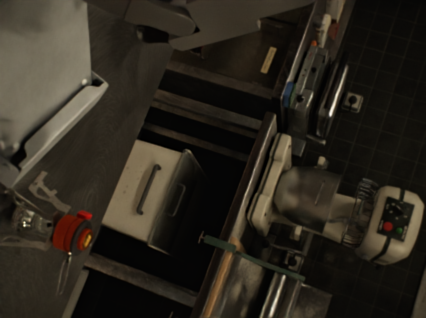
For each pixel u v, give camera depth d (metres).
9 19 0.214
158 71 0.773
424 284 2.447
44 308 0.664
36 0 0.227
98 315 2.621
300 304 2.159
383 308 2.455
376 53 2.771
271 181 2.103
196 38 0.209
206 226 2.661
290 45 2.083
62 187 0.609
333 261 2.537
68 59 0.265
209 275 1.904
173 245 2.333
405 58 2.743
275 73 2.098
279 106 2.101
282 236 2.548
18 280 0.582
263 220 2.102
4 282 0.555
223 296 1.908
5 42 0.216
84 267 2.612
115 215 2.042
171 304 2.588
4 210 0.514
